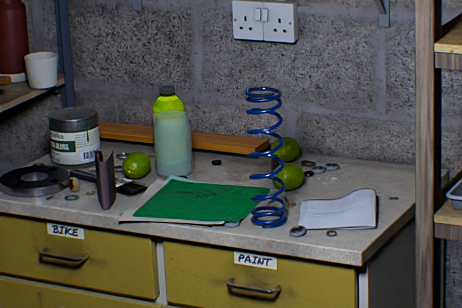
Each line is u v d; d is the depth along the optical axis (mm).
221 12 3059
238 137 3075
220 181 2905
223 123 3143
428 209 2494
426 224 2505
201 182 2894
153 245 2748
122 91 3244
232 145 3021
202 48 3108
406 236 2726
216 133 3160
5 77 2981
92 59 3257
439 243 2544
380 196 2774
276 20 2968
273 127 2575
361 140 2995
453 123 2883
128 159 2916
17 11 3163
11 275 2958
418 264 2537
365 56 2930
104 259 2804
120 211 2756
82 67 3277
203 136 3094
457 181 2660
